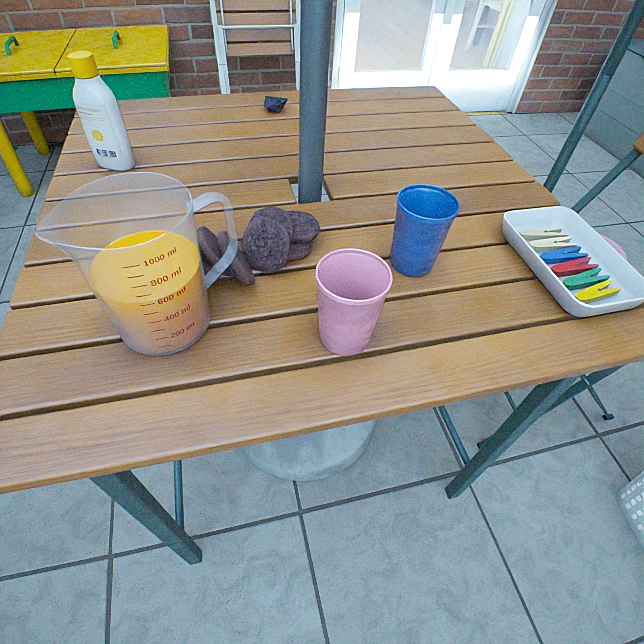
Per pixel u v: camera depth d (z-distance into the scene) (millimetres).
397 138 763
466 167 705
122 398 396
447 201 478
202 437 365
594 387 1295
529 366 434
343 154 712
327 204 610
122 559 922
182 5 1841
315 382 408
